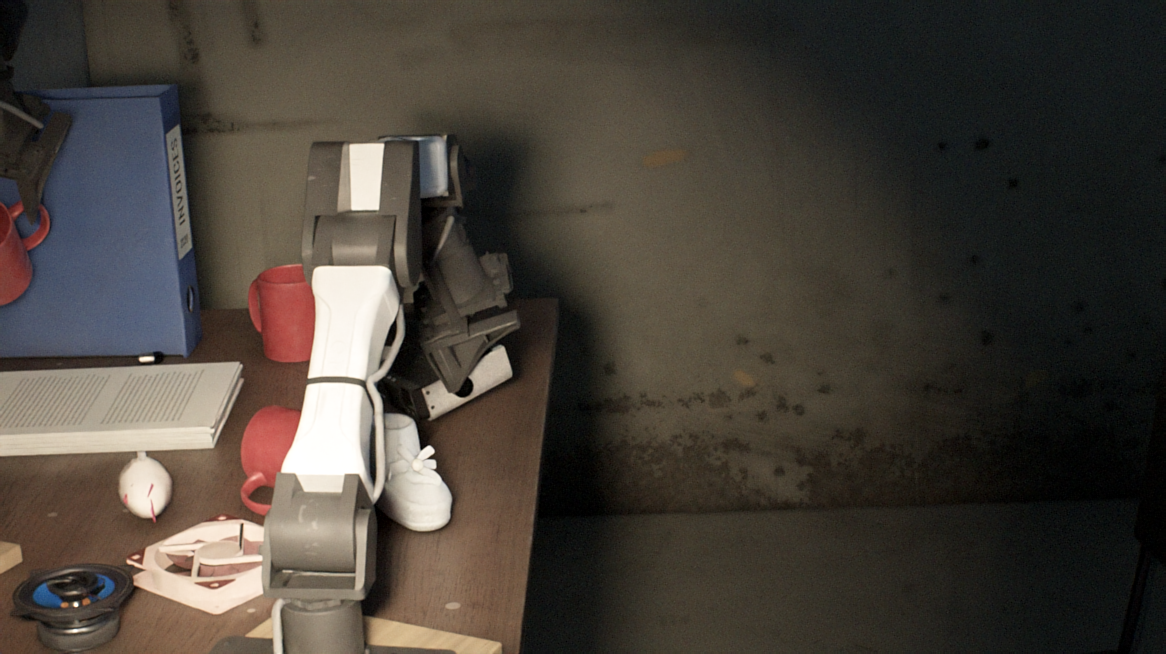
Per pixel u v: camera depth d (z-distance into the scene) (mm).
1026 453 3684
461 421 2168
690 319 3626
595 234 3583
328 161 1705
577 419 3693
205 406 2179
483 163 3550
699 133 3520
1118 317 3598
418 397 2077
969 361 3633
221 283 3635
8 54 2083
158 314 2404
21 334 2428
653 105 3507
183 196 2413
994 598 3338
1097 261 3567
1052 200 3536
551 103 3512
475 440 2112
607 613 3356
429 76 3505
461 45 3486
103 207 2368
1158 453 2043
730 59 3478
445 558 1832
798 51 3470
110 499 2001
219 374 2279
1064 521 3620
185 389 2235
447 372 2057
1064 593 3341
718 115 3509
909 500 3721
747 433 3690
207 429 2118
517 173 3553
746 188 3548
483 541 1864
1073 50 3452
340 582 1566
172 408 2177
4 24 2011
